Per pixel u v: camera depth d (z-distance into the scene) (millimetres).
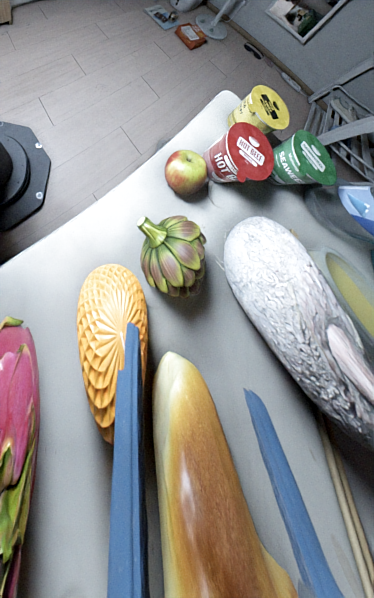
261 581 151
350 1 1153
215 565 146
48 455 162
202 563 146
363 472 197
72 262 233
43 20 1557
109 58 1426
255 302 187
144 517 97
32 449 129
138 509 93
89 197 834
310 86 1506
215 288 231
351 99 1258
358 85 1209
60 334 187
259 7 1741
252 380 199
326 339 172
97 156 971
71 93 1189
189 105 1276
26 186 782
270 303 180
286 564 171
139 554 89
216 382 192
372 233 256
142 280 228
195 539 148
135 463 98
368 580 177
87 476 162
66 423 167
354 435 166
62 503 158
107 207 295
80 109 1131
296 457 188
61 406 170
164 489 157
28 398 136
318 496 185
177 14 1789
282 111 364
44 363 177
